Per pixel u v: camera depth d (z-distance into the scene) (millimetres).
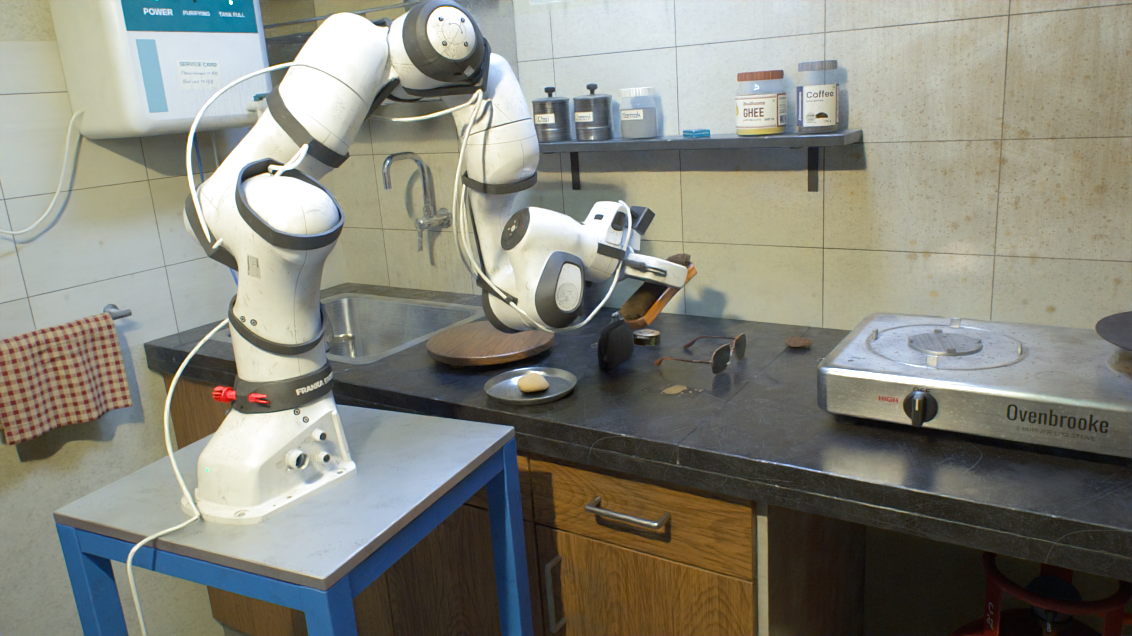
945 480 1003
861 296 1586
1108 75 1288
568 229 1231
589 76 1786
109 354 1748
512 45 1852
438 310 2029
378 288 2267
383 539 926
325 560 872
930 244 1494
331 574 850
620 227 1293
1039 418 1012
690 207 1734
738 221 1684
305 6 2149
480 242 1284
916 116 1453
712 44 1621
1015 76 1356
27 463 1698
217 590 2033
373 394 1485
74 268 1745
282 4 2090
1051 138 1351
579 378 1449
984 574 1591
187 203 1028
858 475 1031
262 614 1943
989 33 1361
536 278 1204
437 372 1534
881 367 1136
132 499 1044
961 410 1061
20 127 1637
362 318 2187
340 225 962
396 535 951
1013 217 1410
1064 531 906
